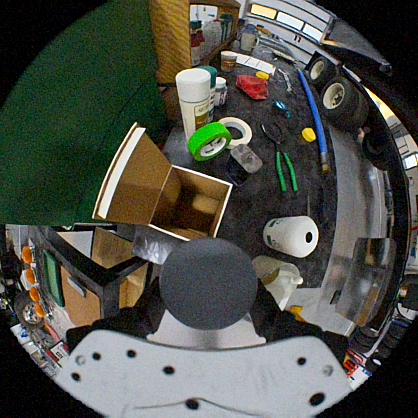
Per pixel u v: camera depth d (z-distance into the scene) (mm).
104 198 103
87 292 259
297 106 442
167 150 382
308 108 449
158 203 214
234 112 410
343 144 1536
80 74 95
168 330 286
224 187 237
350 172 1469
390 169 568
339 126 1378
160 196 213
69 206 255
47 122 93
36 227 261
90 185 364
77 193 281
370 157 1381
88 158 289
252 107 419
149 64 301
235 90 428
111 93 245
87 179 341
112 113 303
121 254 875
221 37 482
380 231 1421
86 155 275
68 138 182
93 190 387
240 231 366
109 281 319
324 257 369
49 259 253
